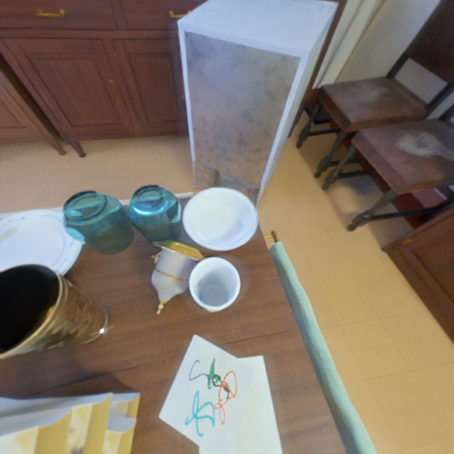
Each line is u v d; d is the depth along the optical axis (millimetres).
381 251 1269
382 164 1052
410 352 1005
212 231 434
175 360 319
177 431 282
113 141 1748
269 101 837
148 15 1064
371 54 1697
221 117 980
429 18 1215
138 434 280
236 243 383
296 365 320
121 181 1520
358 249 1272
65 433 187
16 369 314
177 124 1521
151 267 394
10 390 302
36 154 1631
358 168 1639
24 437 160
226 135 1041
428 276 1061
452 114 1167
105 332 336
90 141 1735
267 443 278
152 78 1271
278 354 326
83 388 303
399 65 1381
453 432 872
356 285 1156
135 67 1218
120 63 1190
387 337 1032
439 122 1178
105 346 328
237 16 820
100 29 1077
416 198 1488
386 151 1053
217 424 285
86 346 328
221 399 297
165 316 350
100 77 1230
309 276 1174
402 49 1488
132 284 377
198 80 903
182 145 1754
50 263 384
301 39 722
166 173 1577
